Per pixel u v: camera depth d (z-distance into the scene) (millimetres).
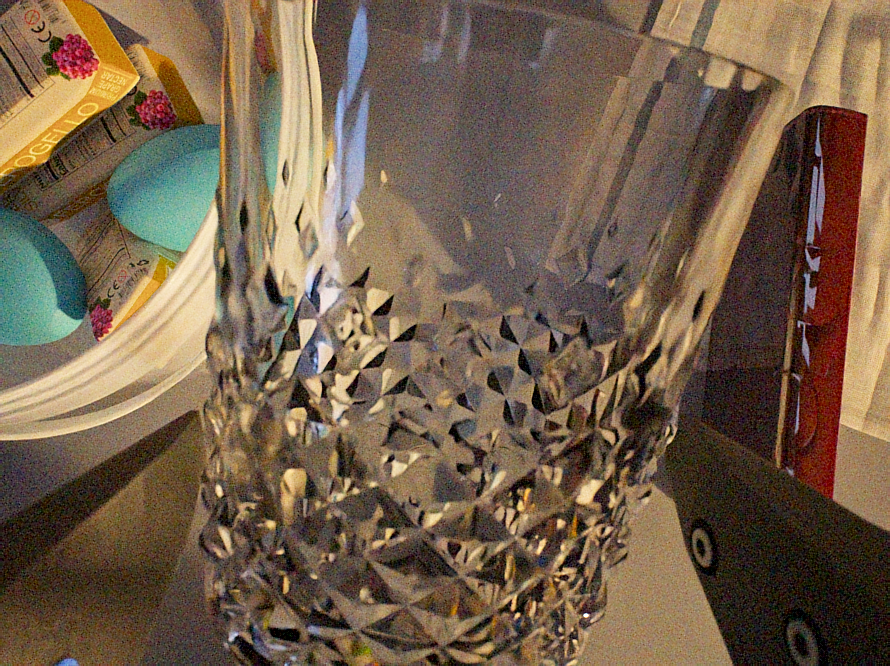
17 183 337
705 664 401
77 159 341
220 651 401
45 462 411
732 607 104
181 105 346
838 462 412
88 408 414
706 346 417
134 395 415
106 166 345
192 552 406
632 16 437
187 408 414
